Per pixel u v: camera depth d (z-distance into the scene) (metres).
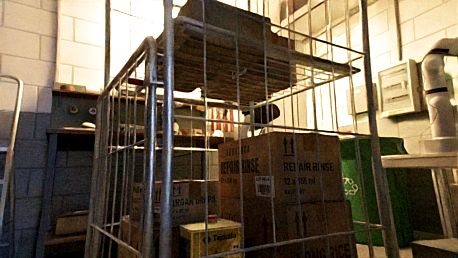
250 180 0.999
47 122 2.518
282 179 0.881
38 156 2.455
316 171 0.954
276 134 0.898
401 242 2.393
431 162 1.269
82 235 2.033
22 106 2.460
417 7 2.910
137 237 0.879
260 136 0.967
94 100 2.688
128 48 2.939
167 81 0.605
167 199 0.566
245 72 1.087
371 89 1.019
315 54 3.942
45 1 2.667
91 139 2.309
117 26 2.922
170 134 0.588
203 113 3.140
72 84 2.627
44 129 2.501
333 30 3.733
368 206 2.425
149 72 0.592
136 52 0.718
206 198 0.621
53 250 2.414
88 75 2.722
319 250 0.890
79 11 2.782
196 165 3.092
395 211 2.419
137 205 1.028
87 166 2.602
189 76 1.075
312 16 3.574
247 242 0.985
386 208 0.955
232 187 1.108
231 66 0.985
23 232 2.347
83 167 2.587
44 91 2.543
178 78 1.094
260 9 3.379
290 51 0.839
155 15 3.136
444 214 1.628
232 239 0.735
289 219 0.843
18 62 2.499
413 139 2.833
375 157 0.984
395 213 2.416
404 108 2.812
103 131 1.143
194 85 1.179
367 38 1.049
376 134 0.993
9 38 2.501
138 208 1.020
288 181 0.891
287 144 0.913
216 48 0.848
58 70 2.602
